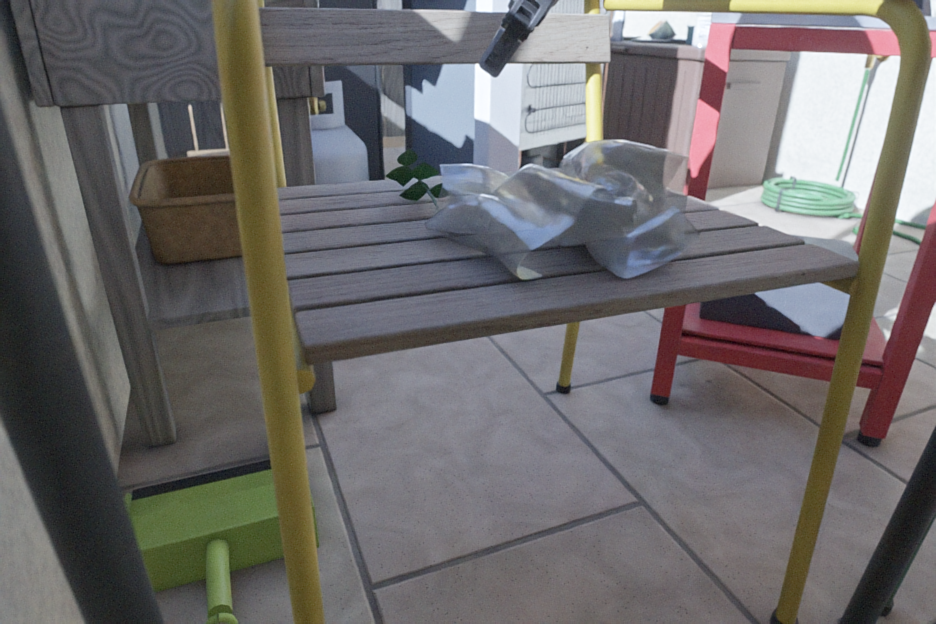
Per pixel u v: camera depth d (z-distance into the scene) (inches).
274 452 15.03
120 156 57.10
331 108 80.71
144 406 36.83
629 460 37.78
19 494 21.08
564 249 20.95
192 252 42.88
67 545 9.38
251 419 41.01
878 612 25.14
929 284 34.23
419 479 35.94
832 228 82.28
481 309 16.50
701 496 34.96
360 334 15.08
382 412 42.01
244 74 11.82
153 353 35.78
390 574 29.71
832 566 30.43
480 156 61.19
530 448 38.72
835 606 28.29
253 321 13.87
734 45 33.02
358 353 15.09
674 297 18.03
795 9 21.46
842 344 21.86
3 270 7.39
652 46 97.78
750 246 21.59
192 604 27.91
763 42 32.50
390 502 34.18
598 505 34.21
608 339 52.21
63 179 34.37
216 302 37.37
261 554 29.88
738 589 29.15
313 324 15.53
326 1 75.36
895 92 18.71
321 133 70.76
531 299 17.14
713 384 45.92
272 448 15.00
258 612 27.62
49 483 8.80
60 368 8.32
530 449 38.63
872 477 36.56
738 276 18.97
